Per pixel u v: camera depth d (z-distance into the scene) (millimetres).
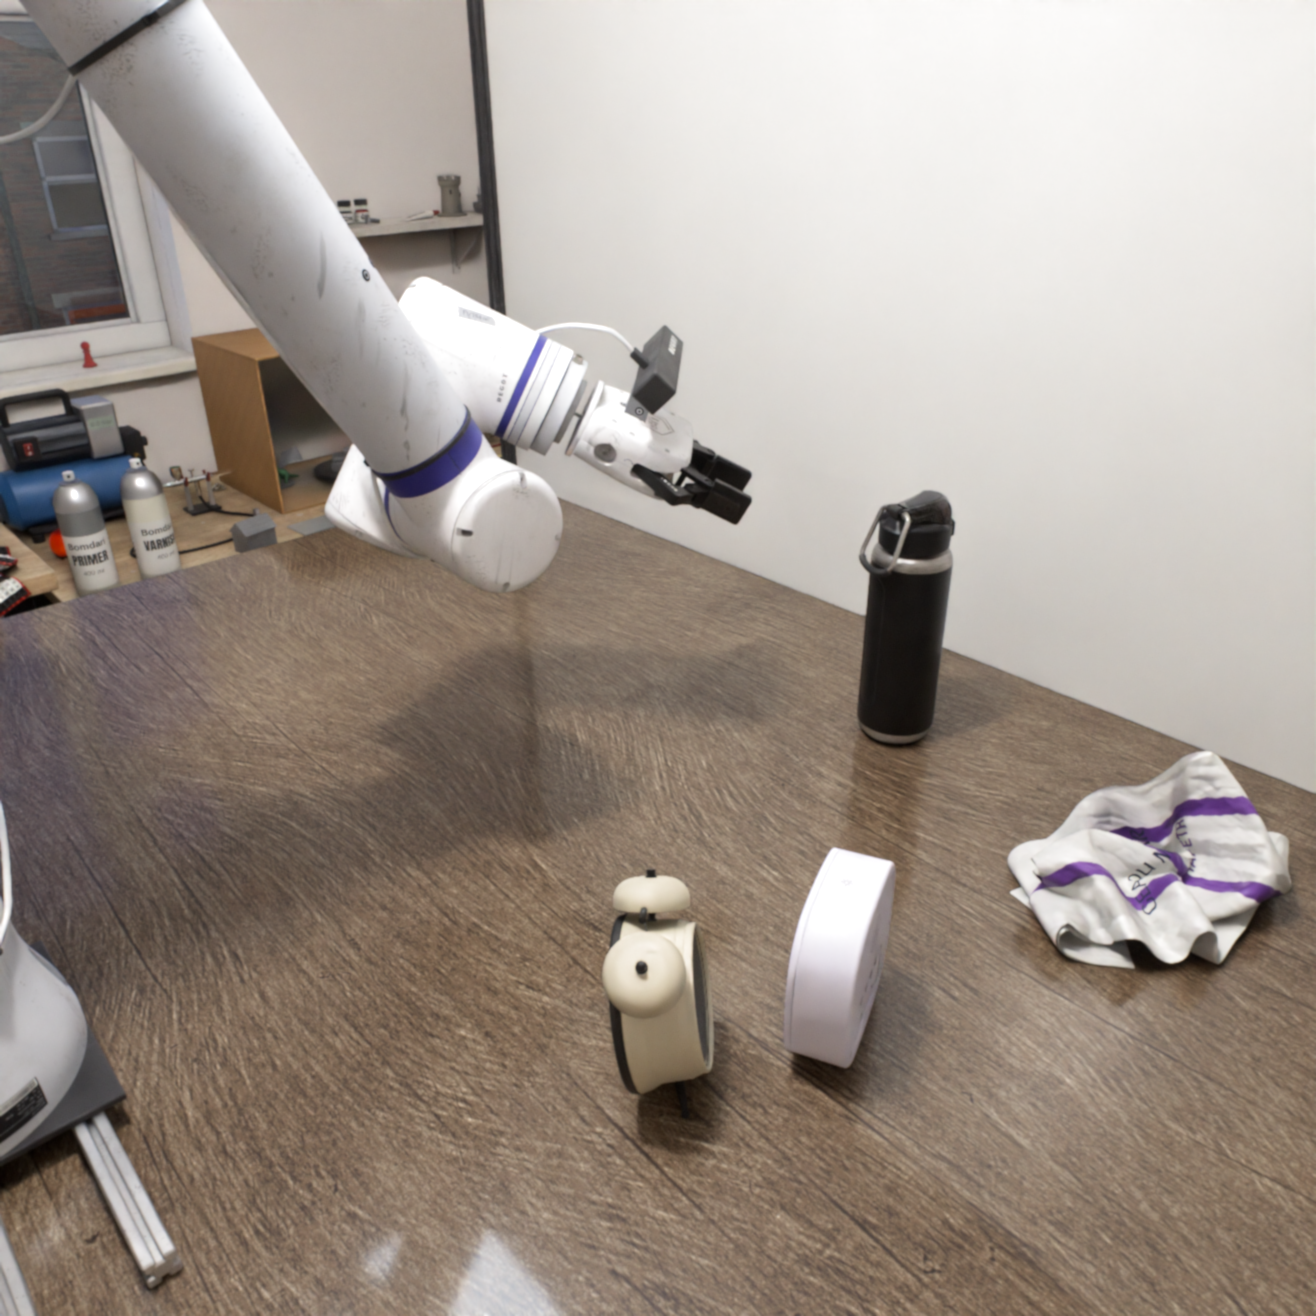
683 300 1449
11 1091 653
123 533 1969
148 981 820
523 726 1155
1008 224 1071
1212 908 846
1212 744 1088
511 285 1730
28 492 1896
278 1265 615
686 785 1052
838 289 1253
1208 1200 644
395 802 1031
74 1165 675
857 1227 634
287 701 1209
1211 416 984
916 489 1263
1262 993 795
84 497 1642
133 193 2127
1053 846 871
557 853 958
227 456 2160
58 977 753
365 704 1201
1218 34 877
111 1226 637
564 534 1669
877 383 1255
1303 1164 665
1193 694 1086
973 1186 657
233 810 1022
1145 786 883
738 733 1137
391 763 1093
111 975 826
